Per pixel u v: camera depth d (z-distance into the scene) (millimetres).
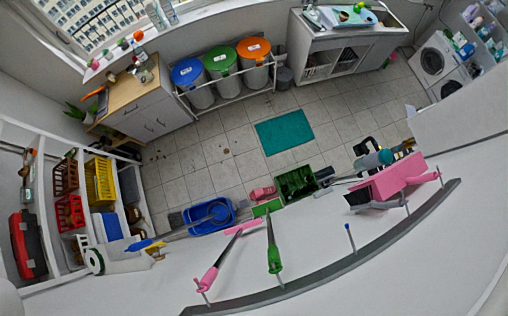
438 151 598
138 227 1517
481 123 337
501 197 118
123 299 316
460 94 397
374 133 1847
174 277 482
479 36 814
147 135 1629
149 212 1669
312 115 1893
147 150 1824
